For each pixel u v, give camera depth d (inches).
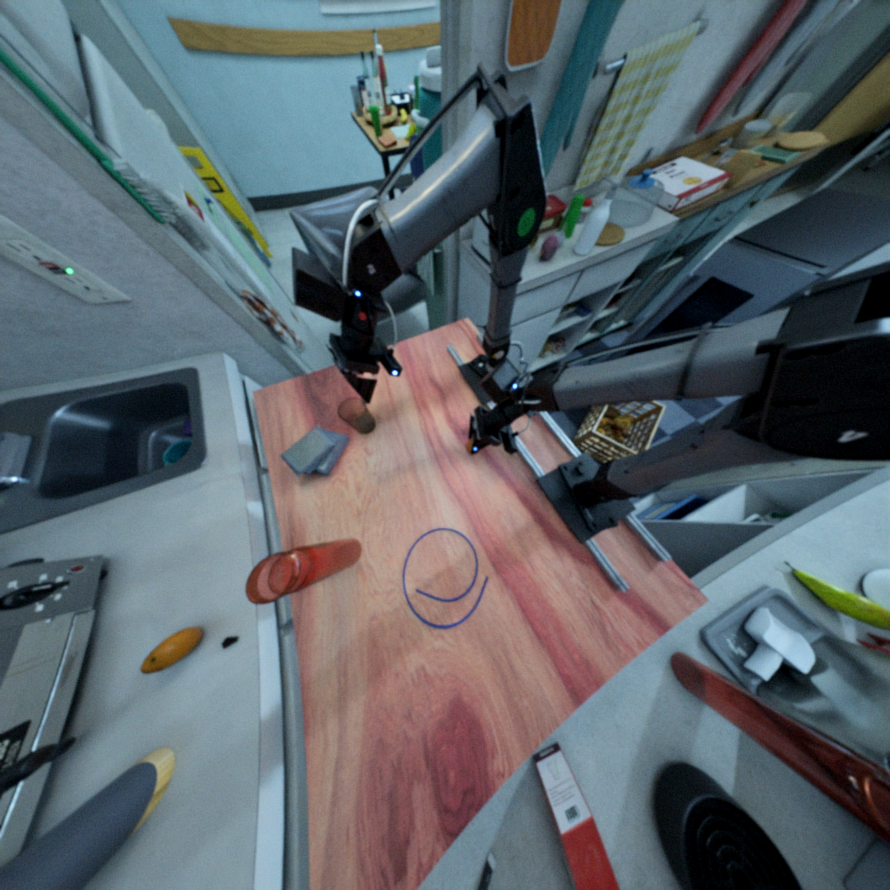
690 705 18.69
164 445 27.64
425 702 15.63
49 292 19.97
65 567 16.21
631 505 20.21
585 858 13.68
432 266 47.47
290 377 33.76
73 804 13.89
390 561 19.01
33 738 13.83
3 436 21.17
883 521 24.70
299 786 15.85
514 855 15.96
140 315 22.35
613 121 35.74
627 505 20.21
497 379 14.97
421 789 14.34
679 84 39.44
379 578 18.49
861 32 89.27
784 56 43.14
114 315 21.87
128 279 20.46
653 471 12.24
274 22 85.80
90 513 19.47
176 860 13.06
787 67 47.56
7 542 18.75
